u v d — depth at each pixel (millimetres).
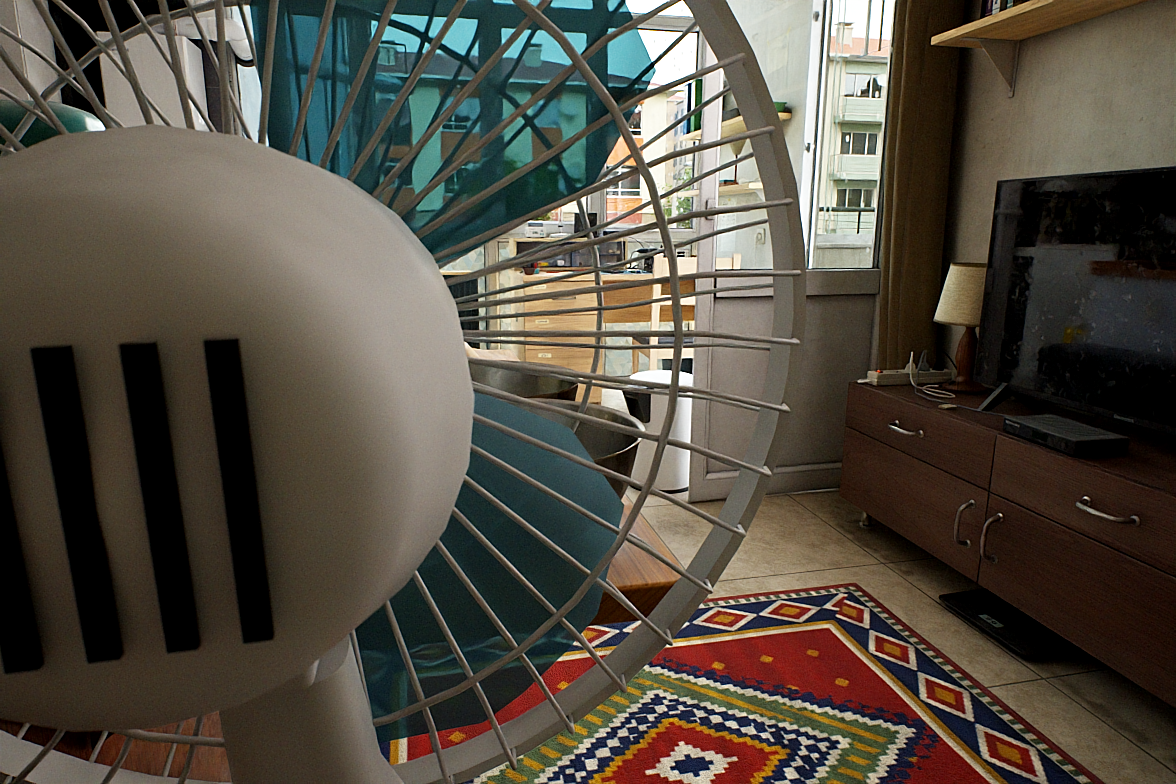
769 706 1550
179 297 100
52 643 103
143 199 103
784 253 309
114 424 98
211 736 1084
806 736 1459
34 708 107
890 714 1526
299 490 107
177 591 103
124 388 98
